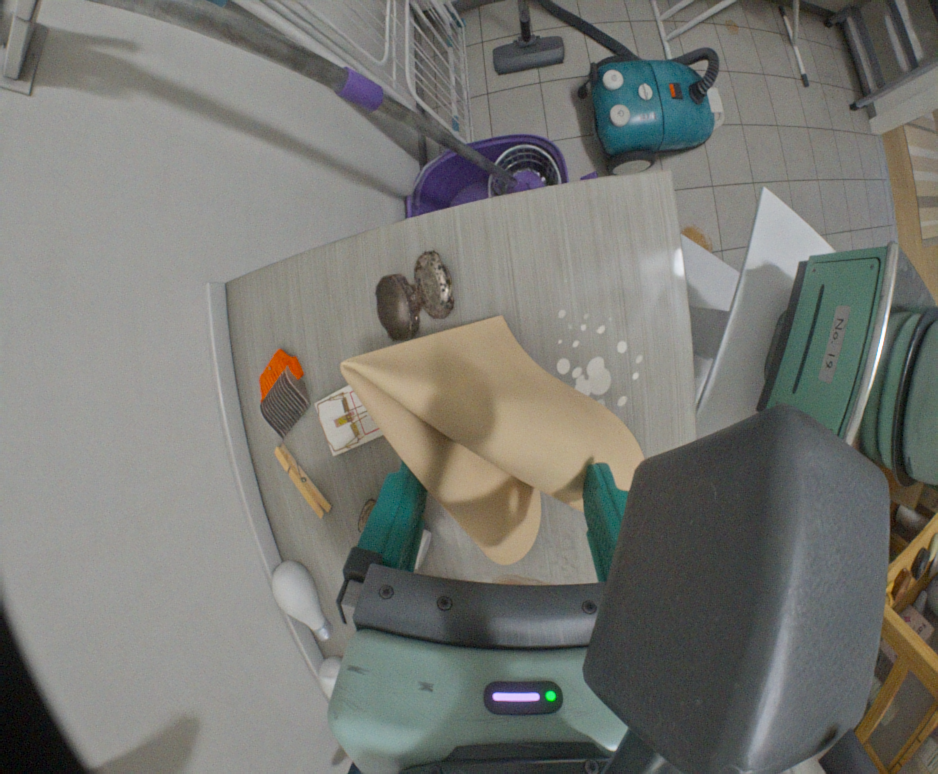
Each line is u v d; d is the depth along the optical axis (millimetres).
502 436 124
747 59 1075
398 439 103
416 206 911
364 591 73
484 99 1145
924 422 144
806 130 1067
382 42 815
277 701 202
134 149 155
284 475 296
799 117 1067
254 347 294
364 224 704
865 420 207
